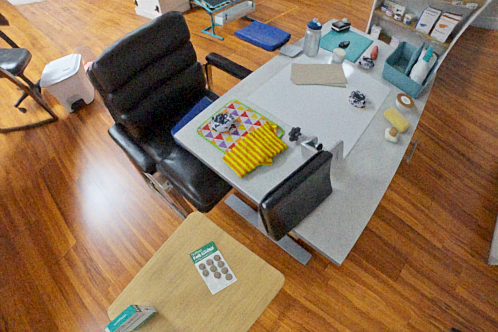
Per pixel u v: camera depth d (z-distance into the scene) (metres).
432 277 1.264
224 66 1.172
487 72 2.338
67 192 1.577
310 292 1.279
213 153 0.851
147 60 0.971
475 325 1.124
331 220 0.731
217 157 0.843
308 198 0.692
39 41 2.781
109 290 1.253
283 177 0.804
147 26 0.917
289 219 0.678
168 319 0.655
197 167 1.082
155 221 1.488
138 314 0.555
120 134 0.962
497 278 1.242
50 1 3.480
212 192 1.074
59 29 2.951
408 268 1.309
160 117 1.170
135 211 1.518
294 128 0.831
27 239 1.385
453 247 1.349
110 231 1.445
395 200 1.541
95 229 1.446
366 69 1.087
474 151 1.744
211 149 0.859
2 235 1.400
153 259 0.750
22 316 1.163
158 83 1.080
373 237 1.424
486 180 1.598
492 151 1.745
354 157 0.840
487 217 1.442
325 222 0.729
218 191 1.095
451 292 1.208
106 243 1.403
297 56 1.121
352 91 0.961
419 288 1.238
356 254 1.377
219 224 1.484
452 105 2.023
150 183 1.574
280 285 0.715
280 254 1.392
